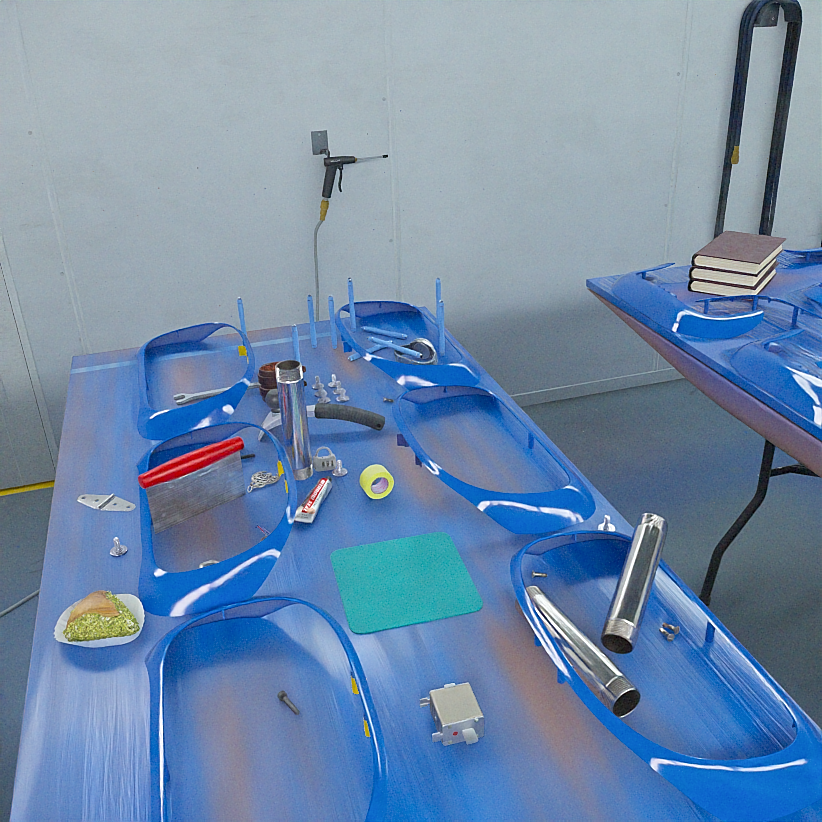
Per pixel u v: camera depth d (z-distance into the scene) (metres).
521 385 3.173
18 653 2.105
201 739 0.886
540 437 1.378
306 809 0.806
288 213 2.643
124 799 0.823
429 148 2.683
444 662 0.974
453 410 1.534
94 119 2.369
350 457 1.398
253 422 1.522
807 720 0.848
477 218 2.833
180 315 2.684
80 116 2.355
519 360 3.123
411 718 0.902
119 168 2.444
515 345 3.090
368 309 1.951
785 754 0.793
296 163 2.584
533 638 1.003
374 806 0.738
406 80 2.571
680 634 0.999
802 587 2.217
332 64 2.489
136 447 1.455
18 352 2.600
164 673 0.974
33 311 2.547
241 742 0.881
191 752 0.871
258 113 2.489
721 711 0.893
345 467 1.370
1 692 1.988
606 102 2.786
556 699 0.918
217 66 2.402
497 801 0.806
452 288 2.918
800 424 1.471
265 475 1.352
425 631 1.021
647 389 3.291
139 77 2.356
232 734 0.891
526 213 2.876
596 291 2.112
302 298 2.777
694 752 0.847
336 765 0.851
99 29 2.276
